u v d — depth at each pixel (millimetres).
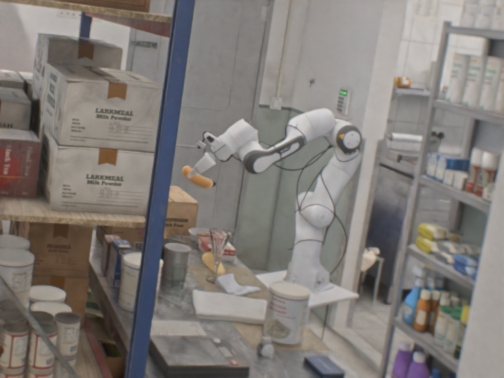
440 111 6169
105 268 2902
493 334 843
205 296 2804
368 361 4611
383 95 4857
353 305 5081
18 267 2345
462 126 6242
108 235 2967
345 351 4719
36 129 2629
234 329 2579
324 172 3307
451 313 3543
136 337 2075
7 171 2120
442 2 5999
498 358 833
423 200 5487
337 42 5260
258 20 5671
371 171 4934
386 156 5839
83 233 2692
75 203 2072
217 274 3096
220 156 3158
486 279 860
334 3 5344
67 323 2244
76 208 2076
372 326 5177
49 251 2675
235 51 5672
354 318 5278
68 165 2049
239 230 5936
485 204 3336
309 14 5693
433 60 6072
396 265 5532
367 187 4949
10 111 2487
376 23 4809
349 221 4960
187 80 5626
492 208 860
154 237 2035
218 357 2246
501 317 834
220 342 2370
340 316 5074
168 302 2739
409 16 5954
